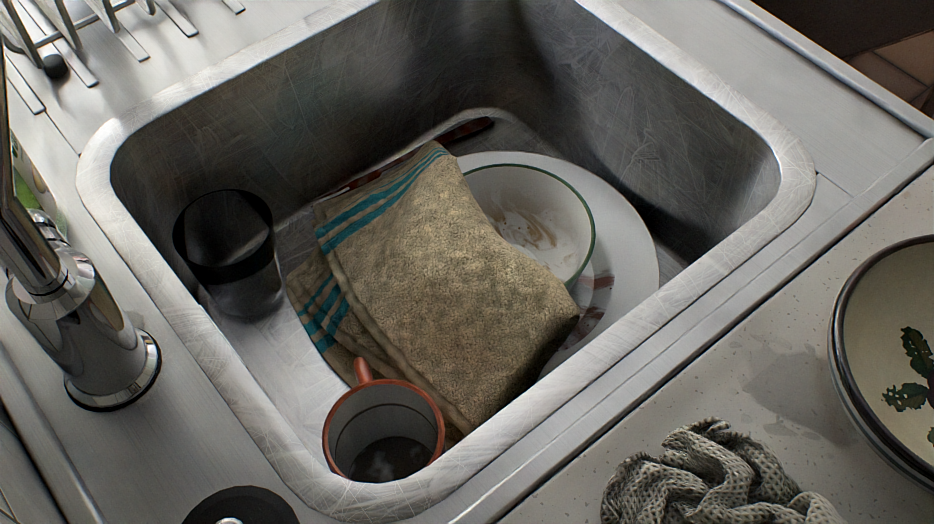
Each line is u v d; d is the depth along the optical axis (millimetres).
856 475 475
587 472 478
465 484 482
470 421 649
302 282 745
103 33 691
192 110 656
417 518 472
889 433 429
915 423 473
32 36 691
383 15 720
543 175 728
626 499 455
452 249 657
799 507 449
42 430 485
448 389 654
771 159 616
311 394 696
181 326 539
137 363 507
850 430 489
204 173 700
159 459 493
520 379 638
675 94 667
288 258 770
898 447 425
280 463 489
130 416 508
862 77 641
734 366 513
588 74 738
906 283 505
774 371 510
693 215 721
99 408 509
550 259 741
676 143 694
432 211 675
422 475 484
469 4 772
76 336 455
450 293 649
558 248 741
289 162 753
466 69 824
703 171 685
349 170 808
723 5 697
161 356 529
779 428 491
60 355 466
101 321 462
